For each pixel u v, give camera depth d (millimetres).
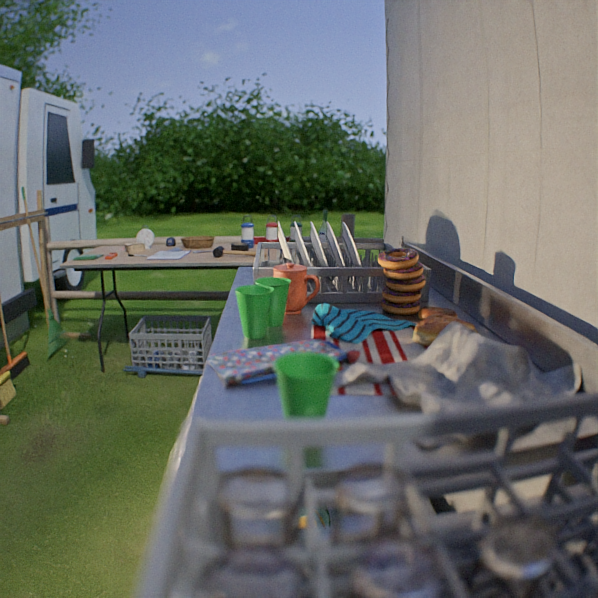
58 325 3118
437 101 1545
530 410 388
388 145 2312
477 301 1101
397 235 2204
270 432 372
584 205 768
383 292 1162
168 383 2702
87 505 1522
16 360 2614
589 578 212
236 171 15352
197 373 2781
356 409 668
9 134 2980
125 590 1129
